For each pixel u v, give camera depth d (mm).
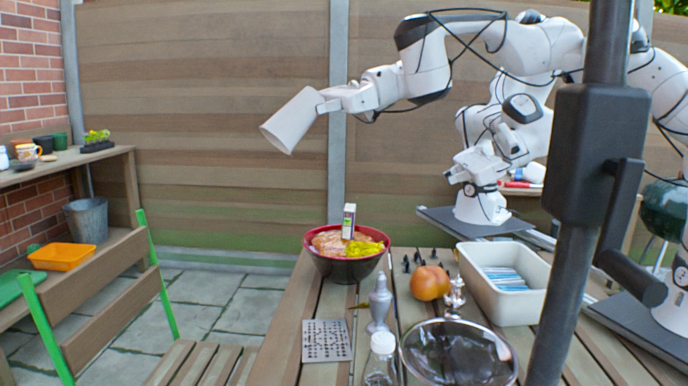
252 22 1988
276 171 2213
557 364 370
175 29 2021
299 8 1955
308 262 999
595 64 296
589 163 300
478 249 922
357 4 1931
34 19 1822
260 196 2267
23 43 1772
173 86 2114
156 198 2319
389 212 2240
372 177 2184
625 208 276
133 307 892
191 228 2357
